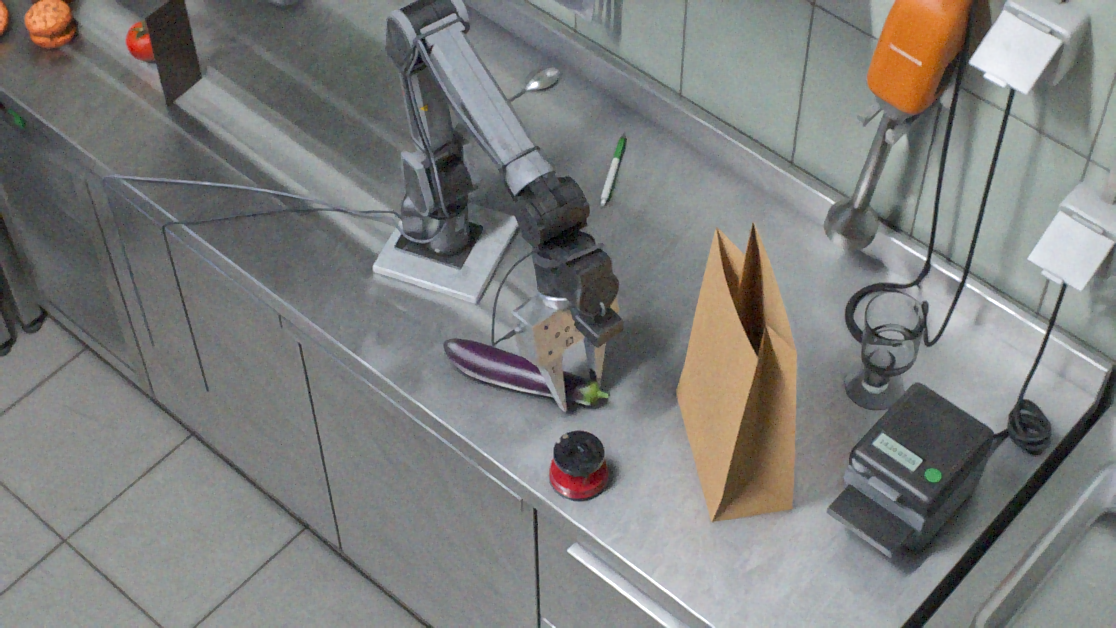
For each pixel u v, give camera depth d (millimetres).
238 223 2556
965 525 2254
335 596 3156
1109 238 2143
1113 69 2037
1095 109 2093
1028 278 2357
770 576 2212
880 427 2193
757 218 2556
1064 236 2155
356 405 2589
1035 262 2163
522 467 2309
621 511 2269
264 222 2556
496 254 2500
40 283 3323
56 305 3328
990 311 2406
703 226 2547
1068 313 2345
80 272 3122
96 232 2908
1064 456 2412
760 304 2201
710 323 2172
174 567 3192
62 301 3299
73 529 3240
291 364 2666
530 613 2627
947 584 2252
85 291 3162
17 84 2722
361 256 2518
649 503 2276
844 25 2298
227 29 2790
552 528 2379
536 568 2513
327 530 3038
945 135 2233
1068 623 2129
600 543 2246
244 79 2726
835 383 2384
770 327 2163
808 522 2258
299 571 3186
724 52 2499
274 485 3084
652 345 2423
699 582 2208
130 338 3134
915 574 2213
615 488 2289
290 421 2826
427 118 2309
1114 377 2361
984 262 2397
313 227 2550
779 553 2232
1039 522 2256
